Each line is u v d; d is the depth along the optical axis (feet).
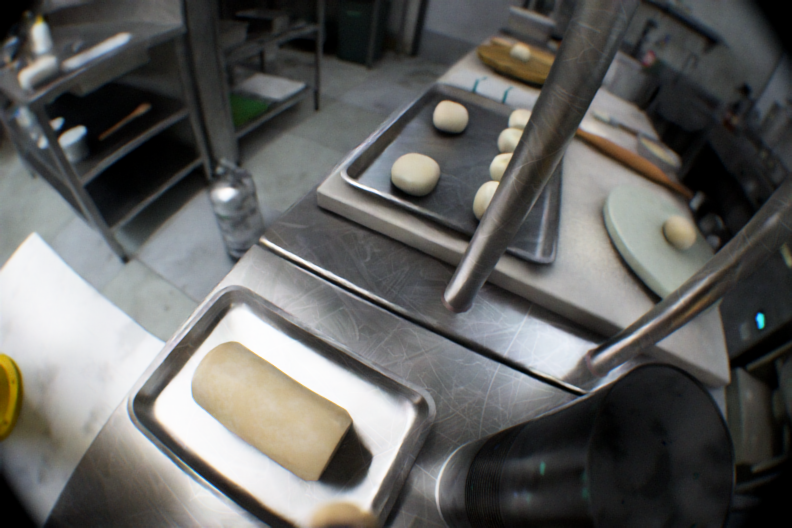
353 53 9.148
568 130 0.585
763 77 5.151
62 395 0.827
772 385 3.347
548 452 0.388
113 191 3.995
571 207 1.509
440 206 1.341
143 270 4.019
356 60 9.299
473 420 0.927
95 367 0.935
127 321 1.078
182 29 3.137
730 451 0.299
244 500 0.672
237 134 5.183
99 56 2.425
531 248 1.273
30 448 0.652
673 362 1.085
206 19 3.365
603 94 3.018
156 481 0.660
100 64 2.398
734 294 3.993
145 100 4.038
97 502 0.560
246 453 0.768
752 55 4.999
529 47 3.005
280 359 0.955
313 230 1.298
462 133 1.759
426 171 1.261
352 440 0.842
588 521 0.258
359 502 0.738
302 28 5.779
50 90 1.983
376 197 1.324
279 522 0.658
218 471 0.718
